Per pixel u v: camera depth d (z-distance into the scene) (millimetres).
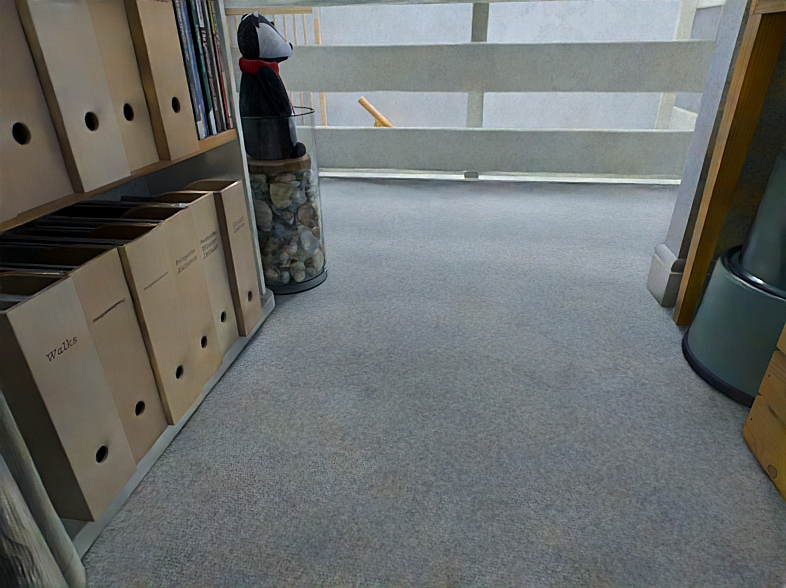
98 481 630
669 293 1172
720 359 895
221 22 929
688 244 1129
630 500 692
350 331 1108
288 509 685
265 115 1116
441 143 2225
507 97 2925
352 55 2113
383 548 630
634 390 909
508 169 2235
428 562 613
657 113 2830
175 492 713
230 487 720
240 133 1028
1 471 317
